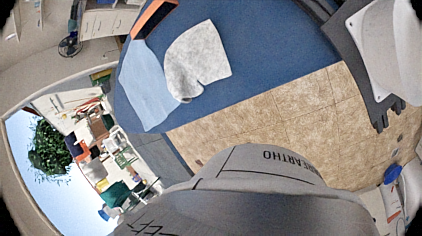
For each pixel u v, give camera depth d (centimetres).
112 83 252.1
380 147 50.6
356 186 77.1
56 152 375.3
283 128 108.6
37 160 213.5
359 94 58.2
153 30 26.1
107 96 311.2
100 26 88.6
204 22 18.8
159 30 25.3
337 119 77.5
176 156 225.0
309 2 9.1
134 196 521.5
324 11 8.8
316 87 79.5
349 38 8.0
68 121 277.1
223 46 20.8
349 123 71.2
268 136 119.8
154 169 339.1
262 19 15.7
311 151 101.4
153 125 42.4
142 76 35.3
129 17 110.4
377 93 7.4
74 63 104.1
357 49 7.8
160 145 238.9
